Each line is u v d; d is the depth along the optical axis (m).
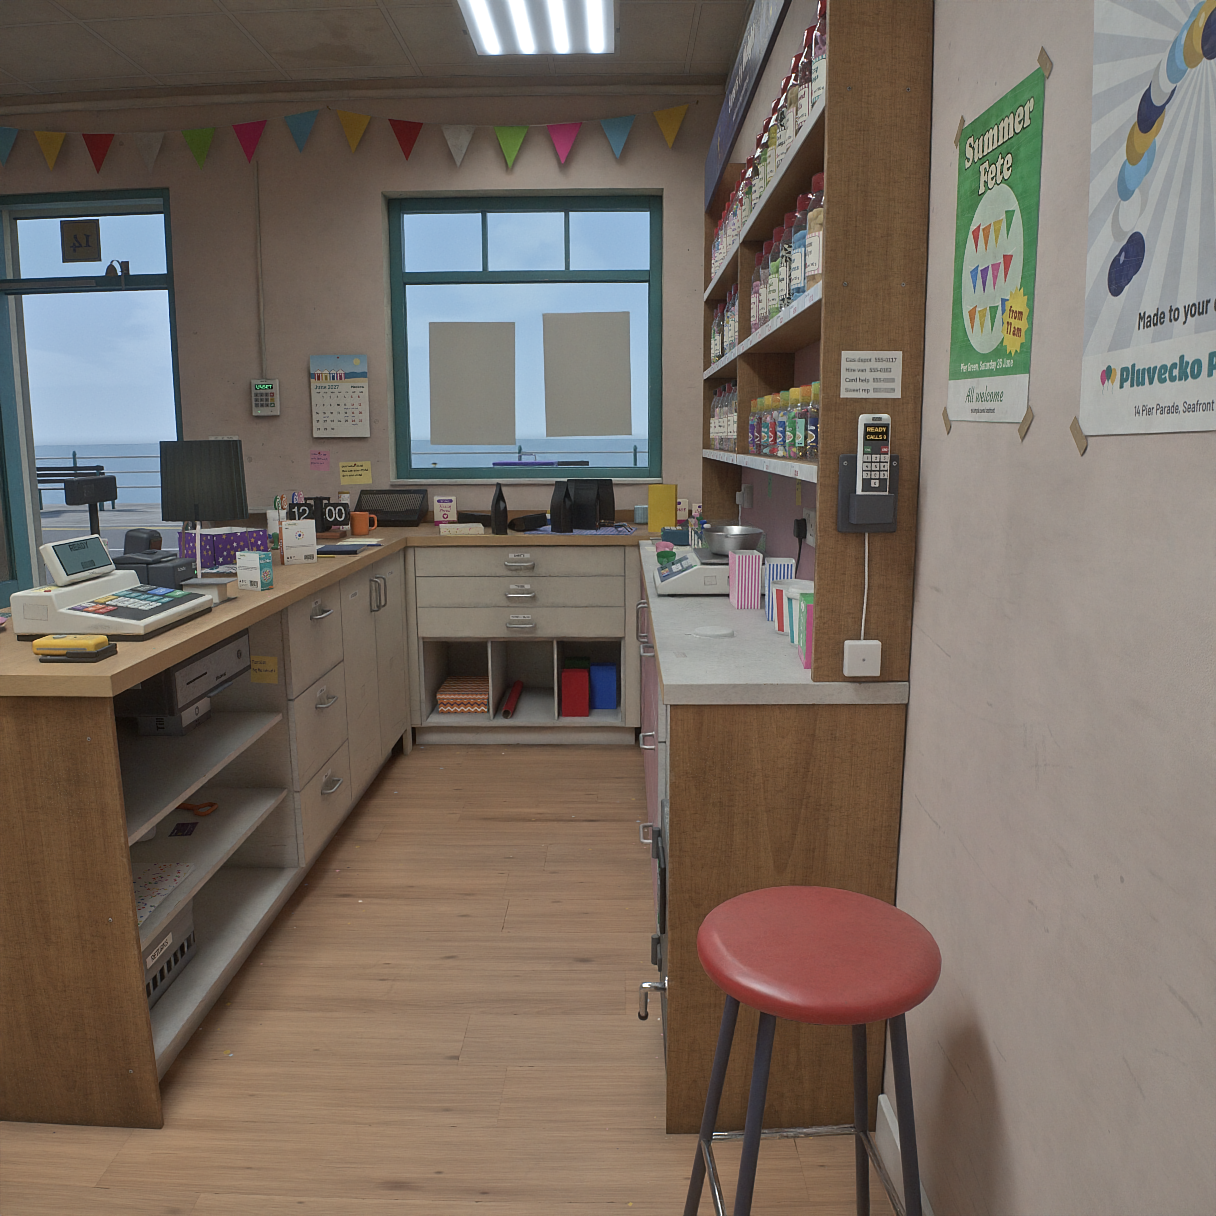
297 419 4.544
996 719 1.270
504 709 4.170
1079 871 1.029
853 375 1.571
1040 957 1.123
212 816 2.462
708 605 2.428
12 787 1.692
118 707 1.903
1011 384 1.210
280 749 2.652
